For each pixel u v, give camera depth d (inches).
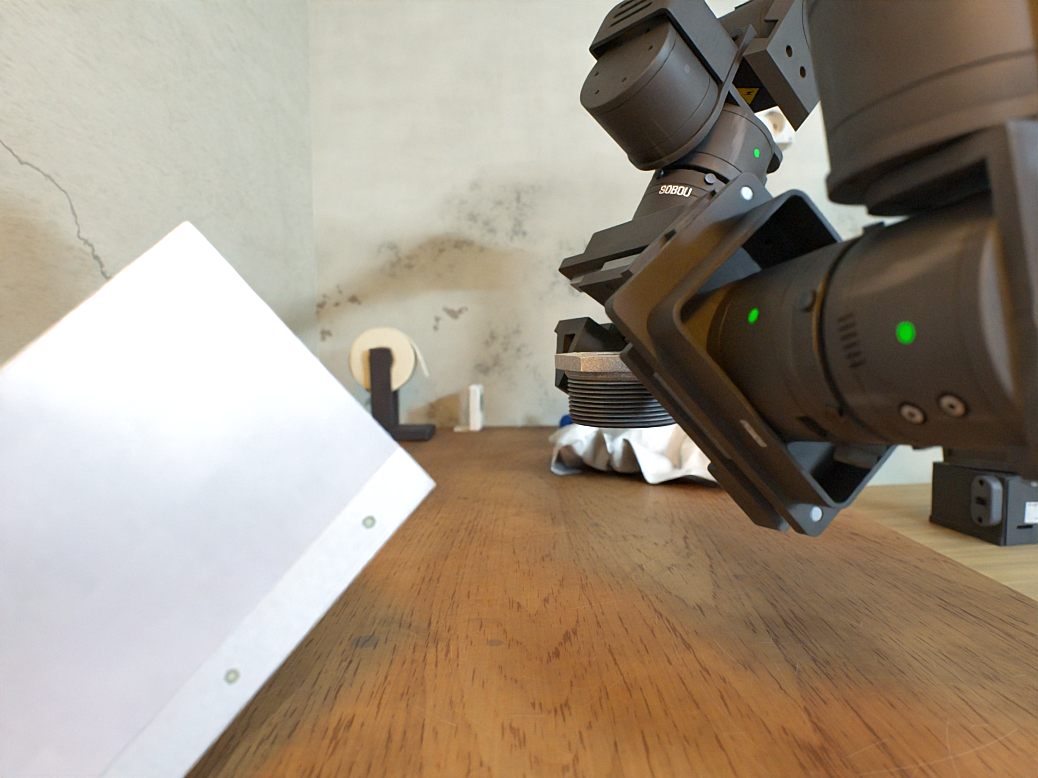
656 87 12.44
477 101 44.82
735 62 13.43
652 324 8.08
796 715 9.18
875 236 6.16
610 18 13.83
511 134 44.96
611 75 13.16
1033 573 21.36
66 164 20.39
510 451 33.69
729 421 8.33
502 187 45.19
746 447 8.50
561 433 28.64
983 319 4.67
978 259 4.73
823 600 13.34
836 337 6.12
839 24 5.57
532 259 45.50
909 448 46.32
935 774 7.79
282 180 39.37
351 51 44.60
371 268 45.54
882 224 6.68
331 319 45.77
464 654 11.27
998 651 10.88
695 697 9.73
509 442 36.94
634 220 13.78
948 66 4.90
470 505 22.14
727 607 13.10
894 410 5.83
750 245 8.64
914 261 5.35
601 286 13.47
